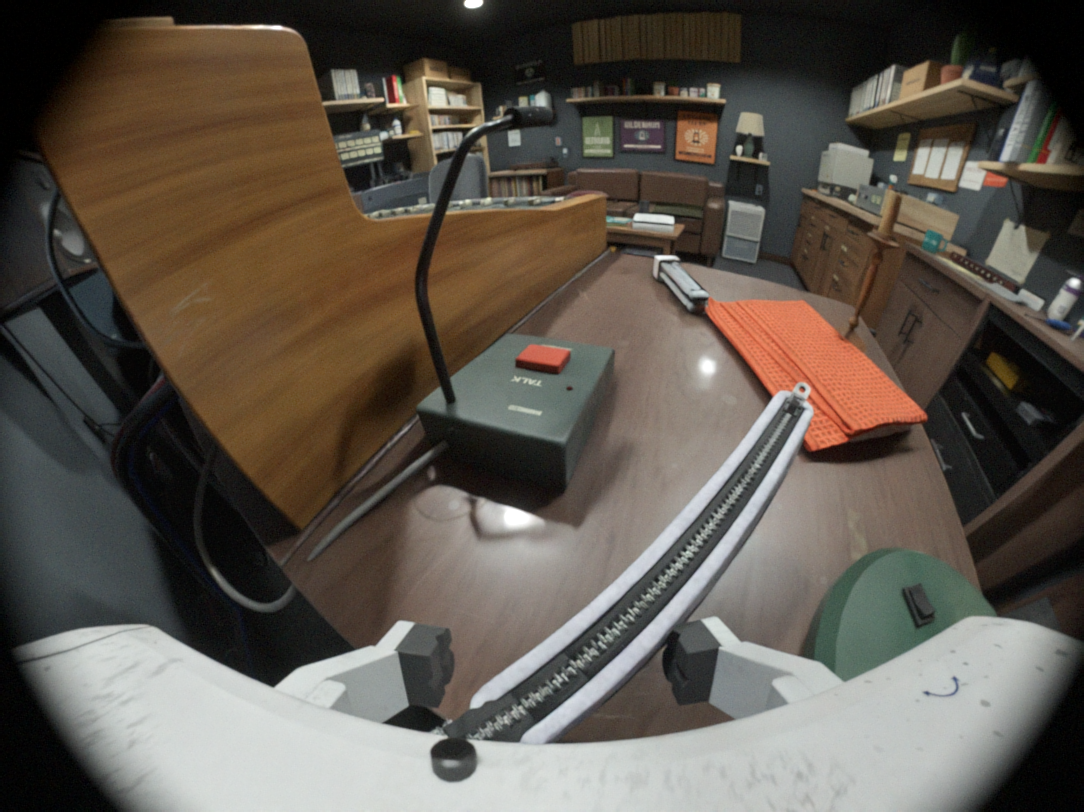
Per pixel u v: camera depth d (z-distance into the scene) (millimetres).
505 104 3071
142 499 178
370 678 55
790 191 2441
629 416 248
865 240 1188
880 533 147
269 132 97
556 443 174
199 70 57
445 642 74
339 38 1559
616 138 2913
